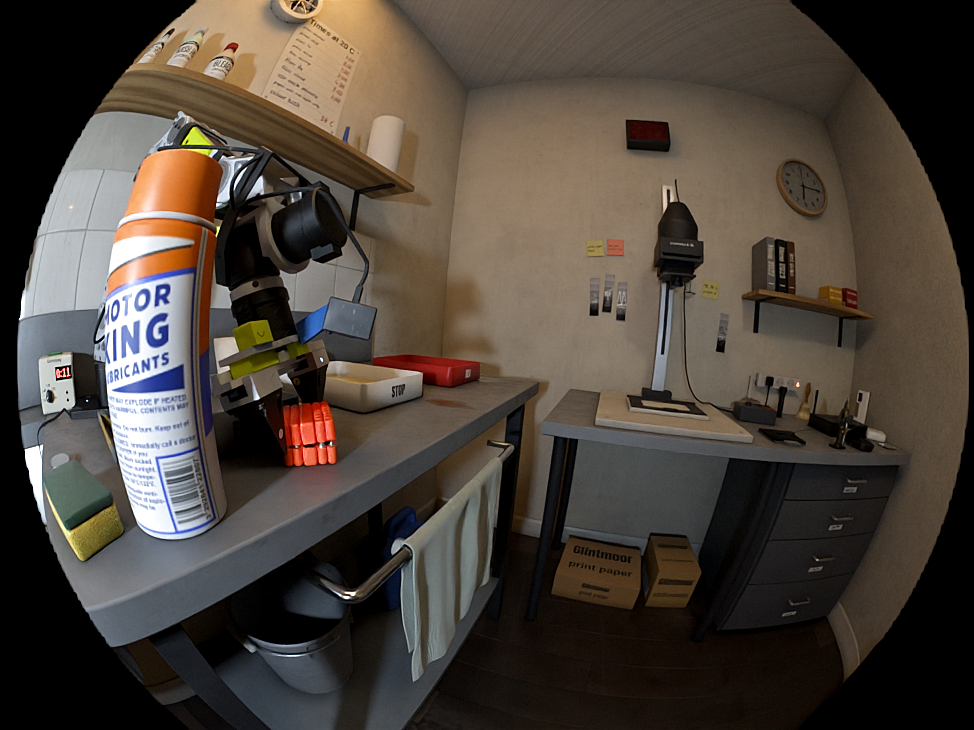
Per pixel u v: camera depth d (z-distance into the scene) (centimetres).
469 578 39.8
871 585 43.2
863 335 90.3
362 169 80.0
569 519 153.7
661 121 120.1
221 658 41.2
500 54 117.6
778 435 77.3
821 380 106.6
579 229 140.4
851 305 87.2
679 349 130.8
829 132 81.0
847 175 80.3
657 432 83.4
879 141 39.0
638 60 105.6
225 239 23.0
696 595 106.7
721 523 113.9
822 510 65.8
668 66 103.3
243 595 49.5
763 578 73.3
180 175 11.7
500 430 161.8
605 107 128.1
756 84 88.3
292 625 59.8
